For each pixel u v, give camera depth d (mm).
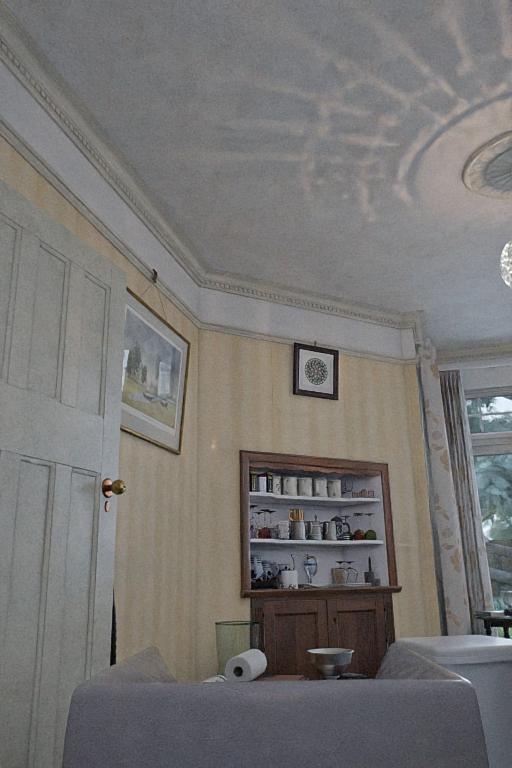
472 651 2395
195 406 3530
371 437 4104
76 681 1931
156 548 2886
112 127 2561
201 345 3676
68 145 2485
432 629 3912
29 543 1821
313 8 2042
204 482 3462
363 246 3520
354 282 3948
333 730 1050
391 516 3990
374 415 4164
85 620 2005
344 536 3927
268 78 2325
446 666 2387
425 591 3981
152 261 3156
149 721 1064
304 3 2024
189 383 3477
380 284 3982
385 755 1034
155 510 2915
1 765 1631
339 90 2388
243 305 3890
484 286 4036
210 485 3475
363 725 1050
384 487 4033
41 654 1797
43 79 2270
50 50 2185
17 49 2136
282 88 2373
